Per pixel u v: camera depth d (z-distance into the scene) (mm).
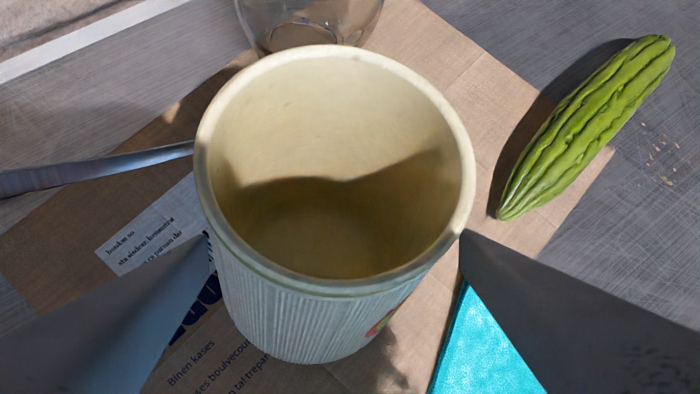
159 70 343
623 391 87
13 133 313
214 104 186
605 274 328
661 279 332
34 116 319
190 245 176
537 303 124
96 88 332
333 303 179
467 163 190
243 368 274
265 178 266
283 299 184
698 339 98
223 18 366
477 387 285
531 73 383
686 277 335
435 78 365
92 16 349
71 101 326
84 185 302
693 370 86
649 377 85
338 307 184
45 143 313
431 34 380
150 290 133
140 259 289
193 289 170
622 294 324
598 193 351
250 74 193
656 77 358
